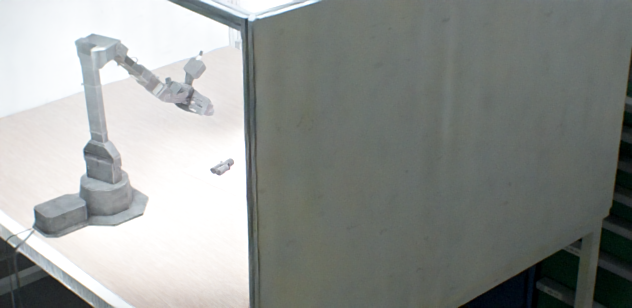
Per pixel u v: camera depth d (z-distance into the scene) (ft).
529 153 9.026
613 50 9.346
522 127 8.856
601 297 11.287
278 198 7.324
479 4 8.013
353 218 7.871
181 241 9.660
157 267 9.314
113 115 11.784
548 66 8.805
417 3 7.581
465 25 7.992
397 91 7.748
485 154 8.647
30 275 12.440
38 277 12.519
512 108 8.678
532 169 9.113
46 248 9.582
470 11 7.973
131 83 12.481
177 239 9.688
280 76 6.977
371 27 7.366
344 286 8.057
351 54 7.329
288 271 7.601
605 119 9.613
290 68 7.006
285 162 7.246
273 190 7.275
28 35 11.650
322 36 7.094
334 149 7.518
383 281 8.337
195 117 11.744
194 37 13.061
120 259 9.417
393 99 7.749
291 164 7.287
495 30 8.230
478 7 8.016
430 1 7.674
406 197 8.182
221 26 13.281
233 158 10.932
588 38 9.041
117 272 9.250
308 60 7.096
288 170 7.286
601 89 9.425
